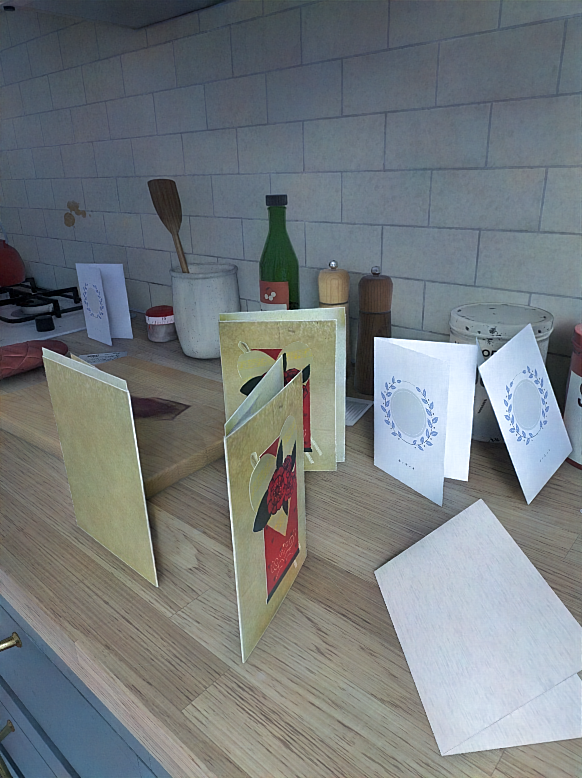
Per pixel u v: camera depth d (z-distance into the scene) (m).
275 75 0.866
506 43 0.643
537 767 0.303
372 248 0.844
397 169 0.778
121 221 1.258
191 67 0.978
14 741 0.958
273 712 0.338
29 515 0.542
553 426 0.566
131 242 1.257
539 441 0.549
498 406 0.512
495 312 0.649
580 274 0.664
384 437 0.583
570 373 0.591
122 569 0.464
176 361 0.966
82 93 1.211
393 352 0.536
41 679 0.693
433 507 0.534
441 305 0.796
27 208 1.537
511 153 0.674
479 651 0.341
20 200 1.550
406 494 0.556
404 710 0.336
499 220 0.707
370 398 0.787
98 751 0.617
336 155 0.837
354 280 0.883
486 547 0.396
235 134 0.957
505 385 0.521
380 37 0.738
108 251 1.331
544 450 0.554
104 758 0.610
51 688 0.641
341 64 0.787
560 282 0.681
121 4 0.889
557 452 0.568
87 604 0.427
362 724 0.329
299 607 0.418
